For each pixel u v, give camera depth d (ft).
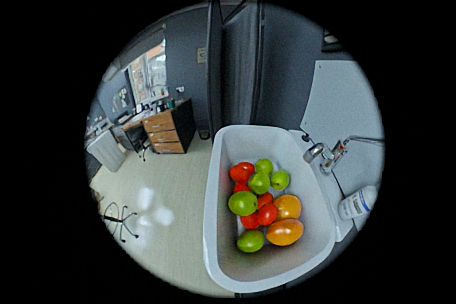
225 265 0.181
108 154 1.802
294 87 1.120
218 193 0.506
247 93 1.534
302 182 0.677
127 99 2.783
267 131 1.055
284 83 1.388
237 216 0.707
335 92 0.387
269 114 2.454
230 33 0.841
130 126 2.491
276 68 1.480
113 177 2.013
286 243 0.308
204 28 1.345
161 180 3.101
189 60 2.682
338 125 0.470
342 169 0.419
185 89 3.892
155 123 2.827
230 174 0.890
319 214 0.352
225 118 2.750
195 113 5.048
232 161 1.144
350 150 0.334
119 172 2.501
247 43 0.817
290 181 0.847
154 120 2.720
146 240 0.892
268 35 1.037
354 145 0.286
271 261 0.207
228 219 0.549
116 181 1.972
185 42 1.770
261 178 0.781
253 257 0.292
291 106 1.363
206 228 0.324
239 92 1.708
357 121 0.225
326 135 0.674
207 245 0.247
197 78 3.564
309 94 0.826
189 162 4.045
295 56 0.721
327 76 0.394
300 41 0.415
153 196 2.426
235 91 1.808
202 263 0.972
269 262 0.202
